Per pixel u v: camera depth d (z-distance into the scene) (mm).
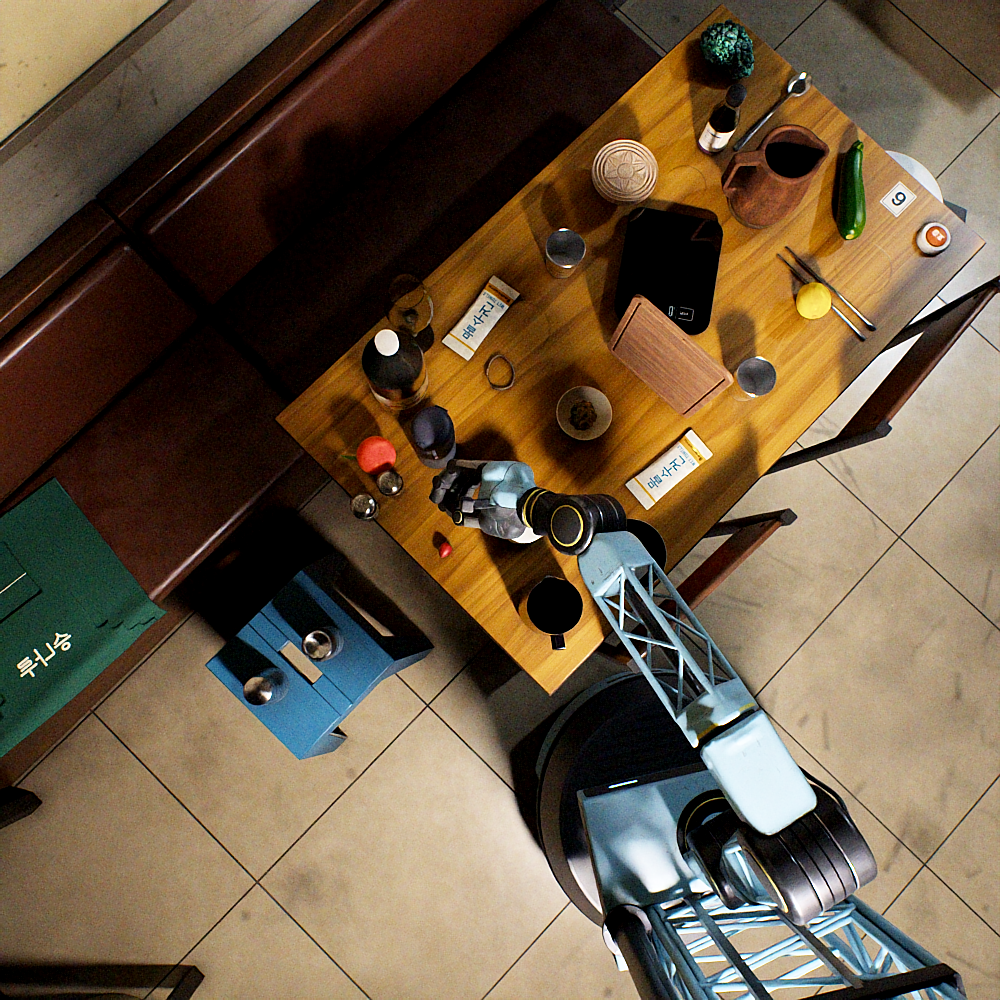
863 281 1546
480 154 1839
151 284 1464
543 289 1521
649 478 1469
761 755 907
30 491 1704
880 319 1537
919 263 1555
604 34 1889
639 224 1525
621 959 1446
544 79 1869
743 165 1393
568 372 1501
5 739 1633
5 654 1657
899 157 1896
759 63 1598
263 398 1748
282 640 1660
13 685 1649
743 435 1498
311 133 1494
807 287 1491
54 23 1046
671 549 1465
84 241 1315
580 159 1557
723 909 1427
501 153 1841
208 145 1360
